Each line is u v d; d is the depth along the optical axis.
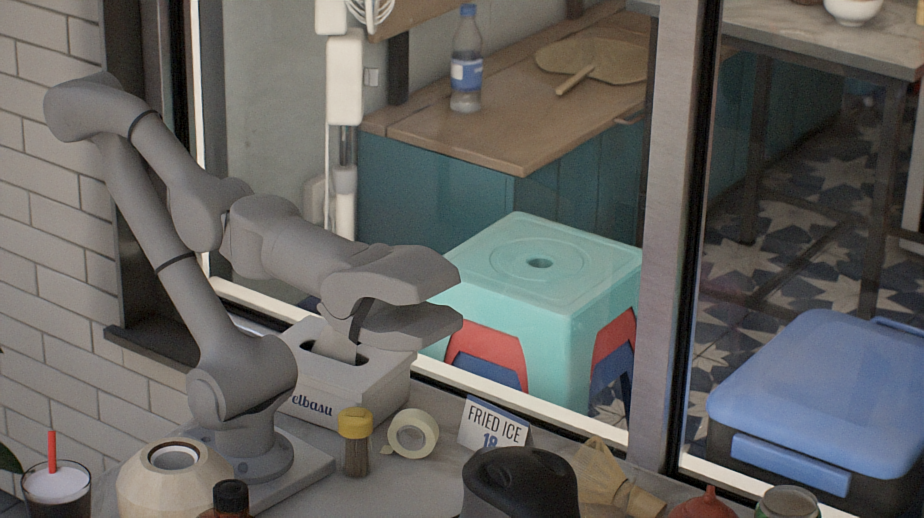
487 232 2.931
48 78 2.719
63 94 1.934
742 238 4.178
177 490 1.789
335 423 2.069
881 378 2.597
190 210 1.843
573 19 4.210
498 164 3.483
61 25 2.656
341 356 2.096
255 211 1.801
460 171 3.545
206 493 1.799
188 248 1.953
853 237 4.232
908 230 3.930
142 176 1.954
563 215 3.680
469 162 3.529
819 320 2.755
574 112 3.706
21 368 3.046
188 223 1.851
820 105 4.671
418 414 2.013
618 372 2.878
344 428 1.960
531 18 4.114
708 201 4.327
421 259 1.699
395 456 2.034
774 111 4.429
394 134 3.612
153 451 1.835
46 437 3.079
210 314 1.930
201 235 1.844
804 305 3.926
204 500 1.796
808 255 3.817
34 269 2.920
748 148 4.078
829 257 4.136
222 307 1.945
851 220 3.980
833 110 4.758
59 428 3.045
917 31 3.353
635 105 3.759
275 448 1.973
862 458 2.436
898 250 4.176
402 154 3.618
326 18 3.057
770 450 2.504
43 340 2.984
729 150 4.270
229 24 3.257
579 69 3.915
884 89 5.094
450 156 3.553
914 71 3.177
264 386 1.925
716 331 3.815
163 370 2.814
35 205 2.854
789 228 4.268
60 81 2.705
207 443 1.972
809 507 1.761
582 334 2.730
